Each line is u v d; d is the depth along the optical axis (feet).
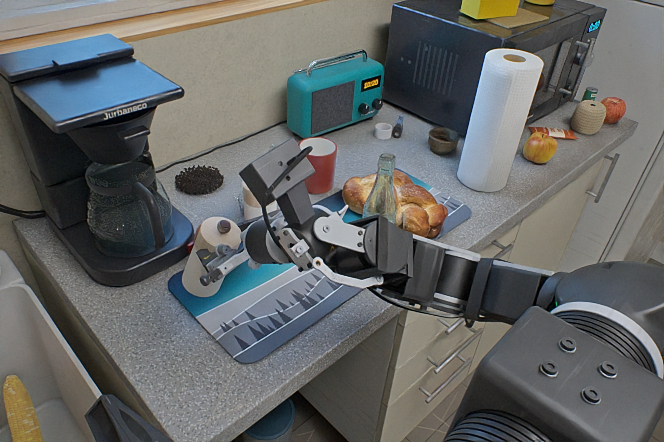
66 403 3.474
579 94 5.178
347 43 4.553
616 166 5.191
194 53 3.552
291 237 1.835
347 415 4.601
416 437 5.393
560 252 5.700
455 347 4.580
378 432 4.314
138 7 3.450
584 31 4.392
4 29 2.980
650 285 1.504
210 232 2.317
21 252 3.370
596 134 4.531
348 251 1.989
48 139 2.649
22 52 2.579
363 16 4.530
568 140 4.415
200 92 3.737
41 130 2.604
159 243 2.667
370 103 4.347
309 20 4.125
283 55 4.111
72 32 3.179
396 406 4.197
